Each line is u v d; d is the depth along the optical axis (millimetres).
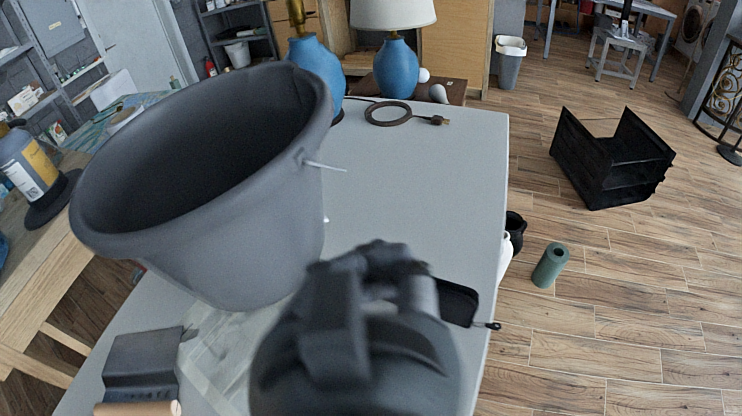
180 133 440
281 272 352
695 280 946
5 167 364
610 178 1316
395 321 96
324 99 303
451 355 91
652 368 771
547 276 1049
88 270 1445
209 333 389
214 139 478
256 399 82
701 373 682
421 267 153
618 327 922
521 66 2642
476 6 1690
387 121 701
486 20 1733
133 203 369
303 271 397
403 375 74
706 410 587
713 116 1551
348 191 561
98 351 365
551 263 998
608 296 1022
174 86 1095
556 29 3667
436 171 572
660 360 779
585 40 3315
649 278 1024
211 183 508
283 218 299
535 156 1680
